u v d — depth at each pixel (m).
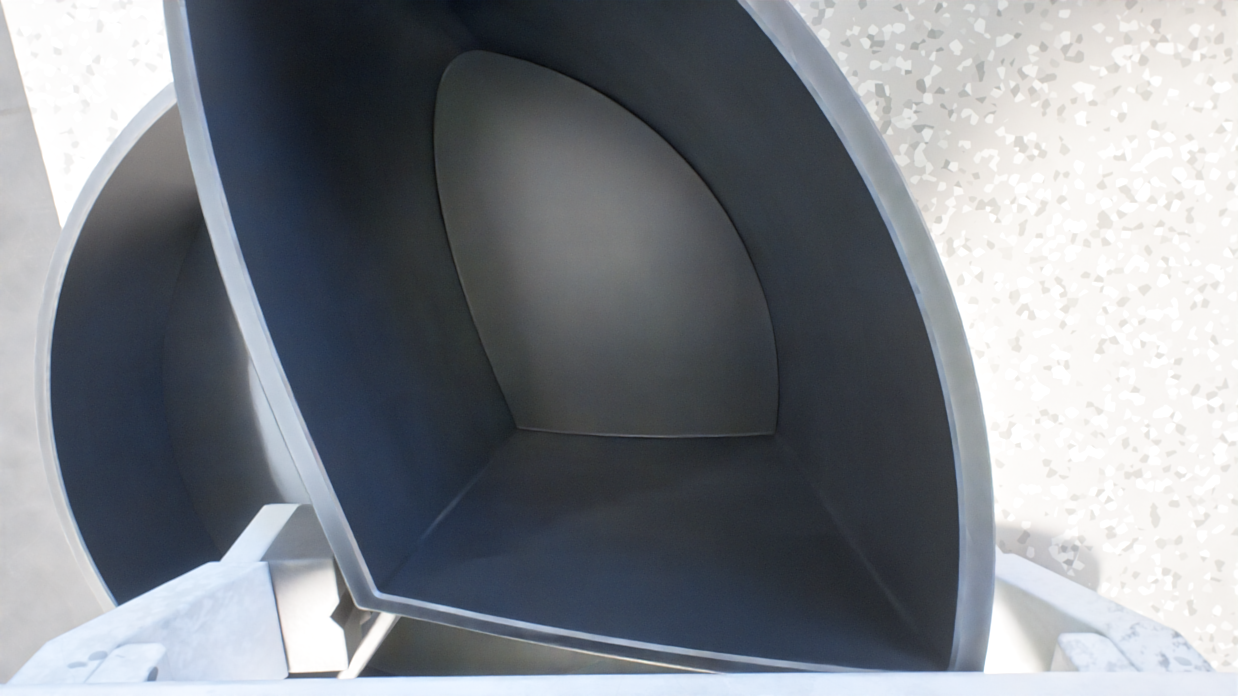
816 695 0.071
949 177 0.202
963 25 0.197
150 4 0.205
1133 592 0.214
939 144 0.201
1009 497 0.212
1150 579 0.213
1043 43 0.197
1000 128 0.200
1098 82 0.198
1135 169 0.200
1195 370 0.206
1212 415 0.207
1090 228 0.202
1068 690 0.072
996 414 0.209
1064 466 0.210
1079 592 0.097
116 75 0.208
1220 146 0.198
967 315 0.206
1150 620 0.092
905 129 0.201
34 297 1.158
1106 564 0.213
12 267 1.153
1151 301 0.204
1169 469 0.209
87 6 0.206
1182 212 0.201
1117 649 0.087
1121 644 0.088
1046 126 0.199
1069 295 0.205
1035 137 0.200
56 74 0.209
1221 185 0.199
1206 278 0.202
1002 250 0.204
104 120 0.210
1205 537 0.211
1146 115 0.198
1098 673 0.075
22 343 1.167
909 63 0.199
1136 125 0.198
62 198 0.213
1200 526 0.211
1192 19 0.195
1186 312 0.204
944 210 0.203
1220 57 0.196
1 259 1.152
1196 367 0.205
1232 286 0.202
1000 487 0.212
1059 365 0.207
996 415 0.209
